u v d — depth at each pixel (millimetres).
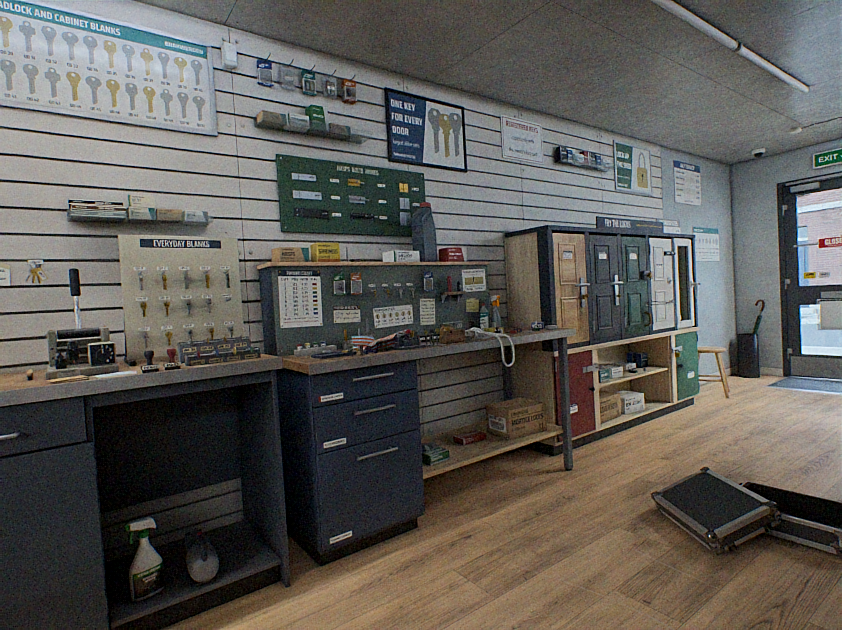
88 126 1969
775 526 2020
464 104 3181
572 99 3415
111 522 2003
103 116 1989
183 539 2100
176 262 1945
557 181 3742
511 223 3434
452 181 3113
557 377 3126
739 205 5546
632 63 2917
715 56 2889
